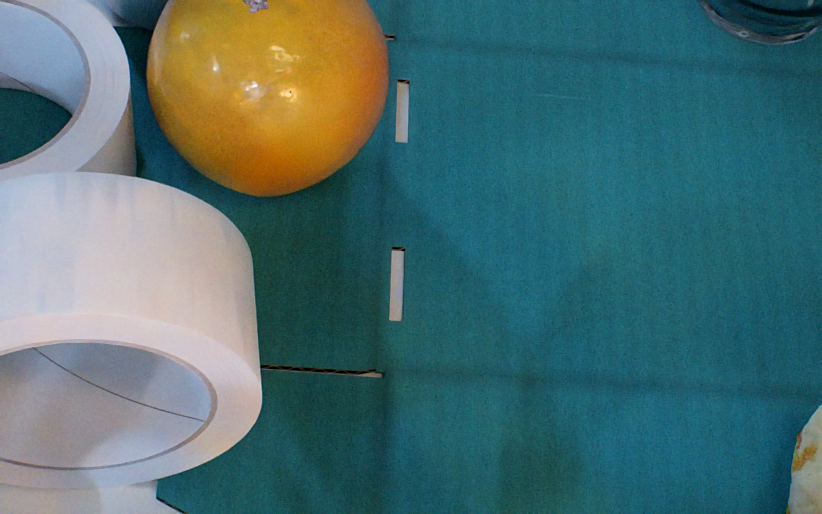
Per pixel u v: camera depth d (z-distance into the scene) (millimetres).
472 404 532
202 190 572
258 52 509
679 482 522
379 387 532
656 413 537
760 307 566
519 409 532
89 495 502
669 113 615
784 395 546
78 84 562
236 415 474
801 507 489
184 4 524
